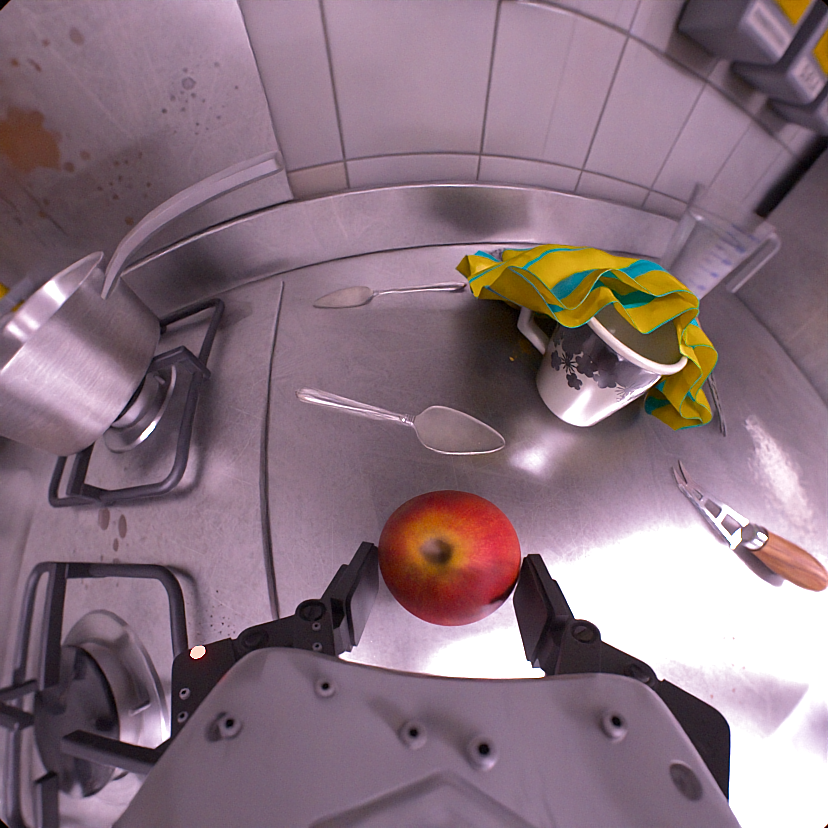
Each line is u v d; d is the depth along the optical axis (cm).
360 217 23.7
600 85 13.0
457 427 17.6
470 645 11.4
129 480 14.7
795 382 20.6
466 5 8.2
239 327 22.0
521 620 8.8
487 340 21.3
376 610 12.5
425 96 14.7
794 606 8.6
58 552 11.0
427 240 28.0
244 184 10.0
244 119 12.6
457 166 21.6
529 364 20.2
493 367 20.0
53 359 7.5
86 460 11.8
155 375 17.8
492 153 20.4
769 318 26.3
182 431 15.1
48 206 9.7
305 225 22.8
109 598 10.3
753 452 15.8
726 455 15.9
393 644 11.5
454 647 11.4
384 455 16.8
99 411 11.0
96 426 11.1
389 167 20.8
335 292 24.4
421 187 21.9
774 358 22.9
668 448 16.5
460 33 10.0
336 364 20.2
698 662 8.8
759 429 17.0
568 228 28.0
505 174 22.8
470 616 8.0
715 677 8.0
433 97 14.8
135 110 8.4
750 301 29.1
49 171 7.9
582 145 19.1
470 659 11.0
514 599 10.3
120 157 10.4
